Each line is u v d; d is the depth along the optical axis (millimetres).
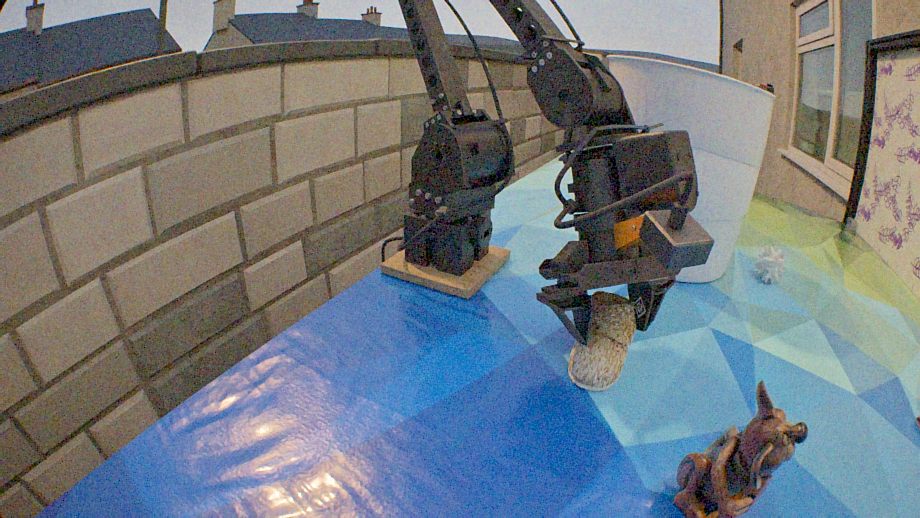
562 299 369
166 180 665
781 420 184
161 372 734
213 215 815
